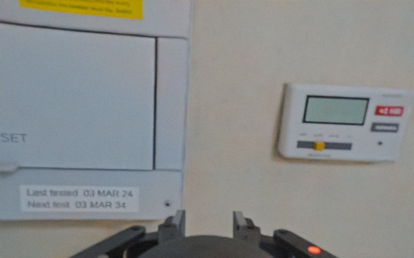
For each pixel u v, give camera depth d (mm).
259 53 389
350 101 381
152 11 276
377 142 399
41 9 271
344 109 383
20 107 286
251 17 377
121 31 279
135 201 325
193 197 438
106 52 278
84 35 273
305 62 395
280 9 376
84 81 283
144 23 279
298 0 375
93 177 315
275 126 416
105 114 293
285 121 393
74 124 293
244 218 204
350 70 402
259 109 408
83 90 285
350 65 400
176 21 280
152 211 330
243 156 425
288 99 386
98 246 152
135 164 308
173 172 320
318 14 381
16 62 276
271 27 381
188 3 277
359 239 472
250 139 419
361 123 390
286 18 380
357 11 383
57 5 271
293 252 156
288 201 449
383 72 405
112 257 149
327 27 386
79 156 302
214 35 379
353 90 379
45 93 284
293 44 388
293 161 432
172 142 310
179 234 154
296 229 462
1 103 285
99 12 274
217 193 438
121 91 288
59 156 301
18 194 315
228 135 416
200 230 453
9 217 321
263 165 431
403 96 384
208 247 86
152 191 324
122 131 298
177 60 289
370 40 393
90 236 444
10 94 283
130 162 307
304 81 402
